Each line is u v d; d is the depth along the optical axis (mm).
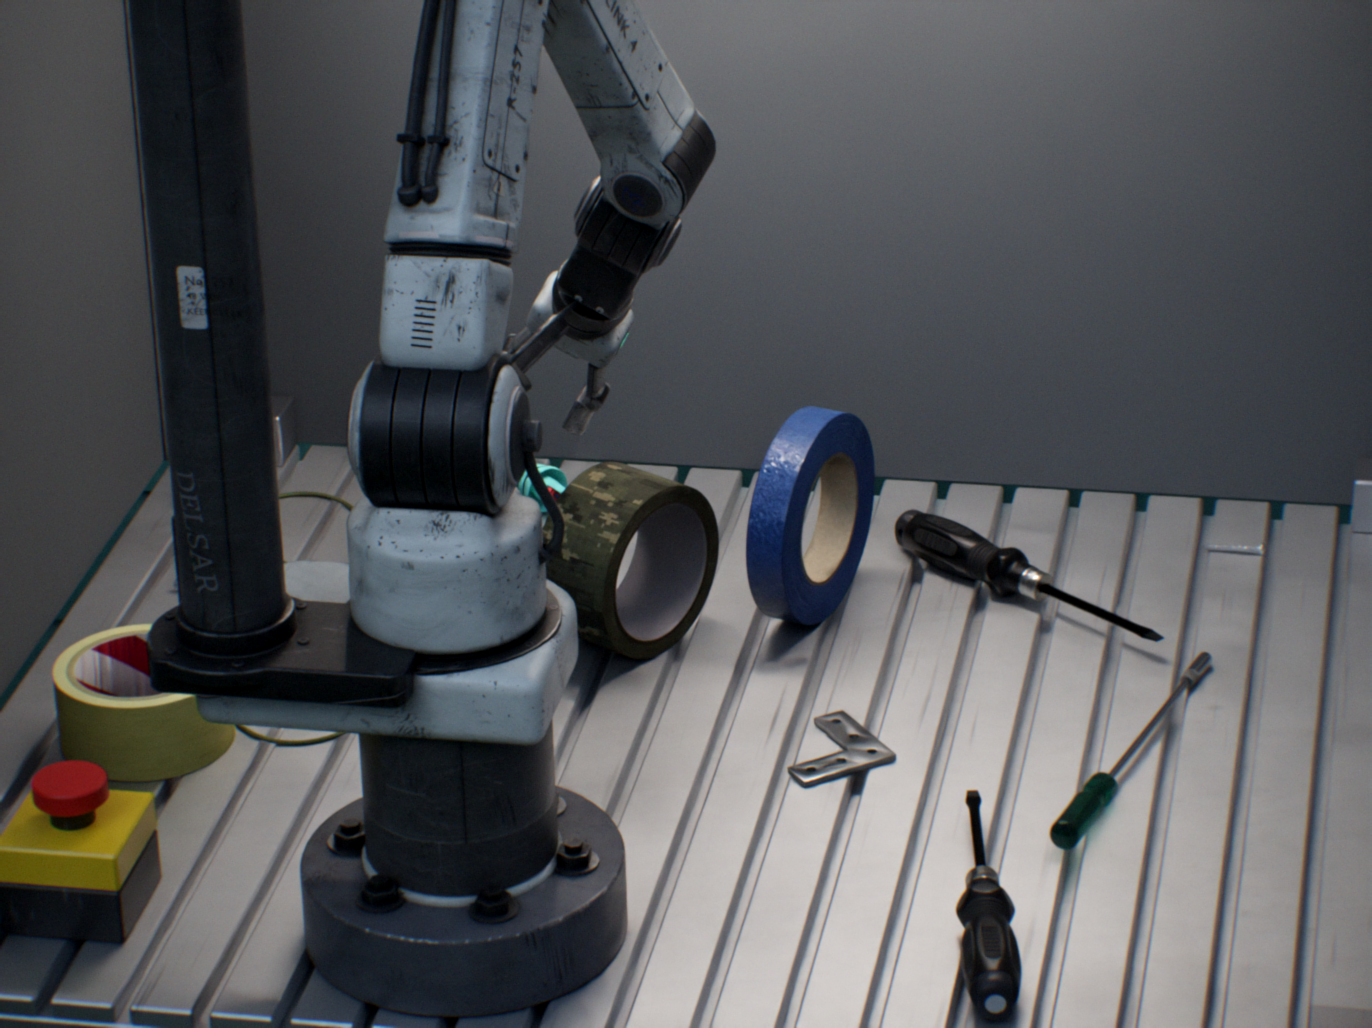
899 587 2477
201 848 2222
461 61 2003
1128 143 2483
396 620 2008
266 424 1975
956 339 2562
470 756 2037
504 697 2001
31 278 2386
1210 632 2416
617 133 2156
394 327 1984
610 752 2304
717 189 2547
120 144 2533
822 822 2229
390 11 2535
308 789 2275
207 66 1879
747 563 2379
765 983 2086
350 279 2623
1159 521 2550
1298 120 2456
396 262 1985
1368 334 2509
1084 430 2574
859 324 2570
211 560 1991
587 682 2385
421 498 1991
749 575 2384
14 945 2136
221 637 2005
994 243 2529
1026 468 2593
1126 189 2497
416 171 2001
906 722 2327
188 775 2292
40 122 2385
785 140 2524
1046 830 2216
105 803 2160
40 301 2404
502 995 2060
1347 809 2228
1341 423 2539
